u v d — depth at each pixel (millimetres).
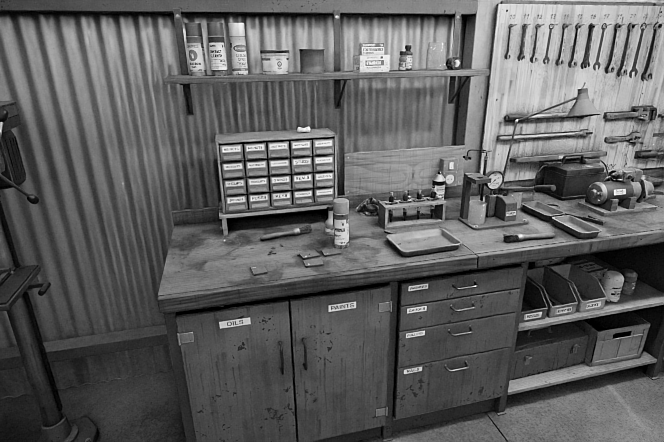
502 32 2161
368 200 2226
